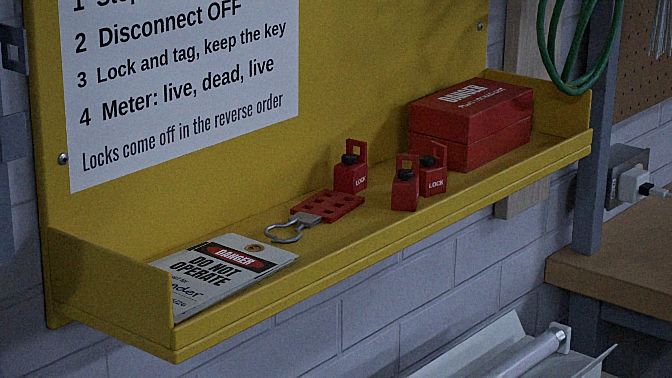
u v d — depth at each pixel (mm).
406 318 1436
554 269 1668
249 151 1134
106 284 940
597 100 1605
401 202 1168
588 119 1351
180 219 1084
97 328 962
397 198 1167
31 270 983
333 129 1224
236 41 1086
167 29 1019
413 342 1460
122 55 987
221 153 1105
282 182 1182
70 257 959
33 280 987
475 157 1274
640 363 2030
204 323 927
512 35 1446
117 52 983
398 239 1105
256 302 969
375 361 1406
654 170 1890
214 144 1095
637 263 1657
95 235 1011
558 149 1302
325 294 1300
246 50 1099
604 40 1575
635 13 1656
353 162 1202
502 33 1452
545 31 1487
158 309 908
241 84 1104
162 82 1028
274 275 1035
